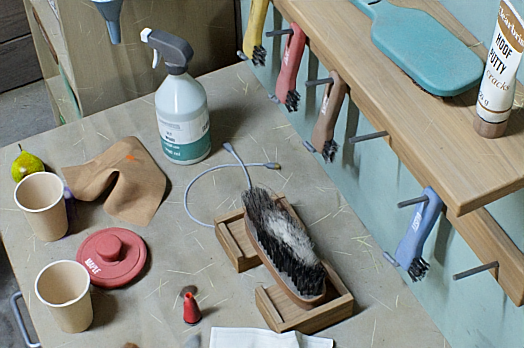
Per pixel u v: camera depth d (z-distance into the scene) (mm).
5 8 2668
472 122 816
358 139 1108
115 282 1308
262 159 1493
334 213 1412
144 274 1342
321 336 1263
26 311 2333
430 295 1248
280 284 1275
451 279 1165
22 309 2337
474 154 790
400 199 1228
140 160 1455
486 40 886
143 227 1402
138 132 1542
